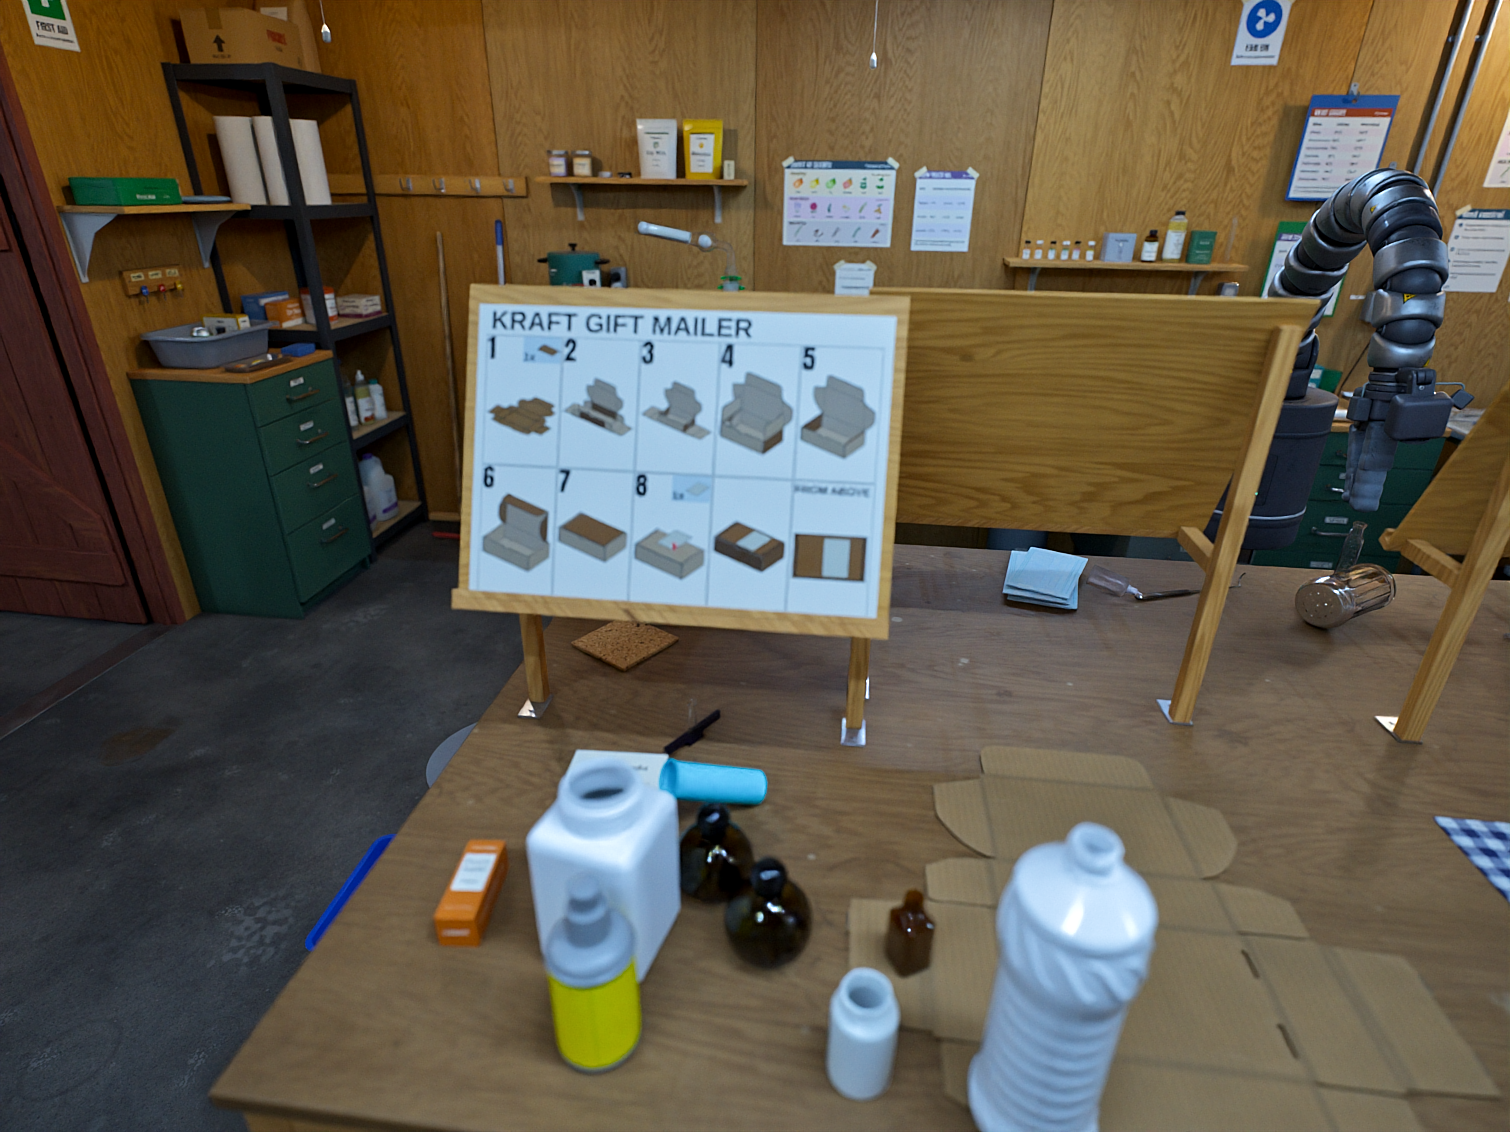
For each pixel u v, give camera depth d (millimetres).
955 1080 606
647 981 682
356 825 2073
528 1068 613
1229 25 2780
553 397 831
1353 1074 614
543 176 3250
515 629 2991
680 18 2967
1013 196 3077
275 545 2912
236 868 1939
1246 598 1339
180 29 2823
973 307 856
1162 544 2826
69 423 2652
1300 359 1767
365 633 2951
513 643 2901
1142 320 844
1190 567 1446
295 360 2891
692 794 819
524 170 3249
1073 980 466
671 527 825
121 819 2082
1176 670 1135
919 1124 580
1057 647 1188
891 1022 575
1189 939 723
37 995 1632
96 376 2599
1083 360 885
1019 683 1100
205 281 3001
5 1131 1399
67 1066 1503
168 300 2845
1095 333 861
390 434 3803
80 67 2476
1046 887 480
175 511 2904
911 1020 650
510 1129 574
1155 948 714
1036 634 1221
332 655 2812
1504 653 1189
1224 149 2932
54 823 2066
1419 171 2888
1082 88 2907
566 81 3098
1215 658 1165
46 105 2381
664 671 1115
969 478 1022
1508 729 1019
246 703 2548
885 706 1047
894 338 791
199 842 2013
